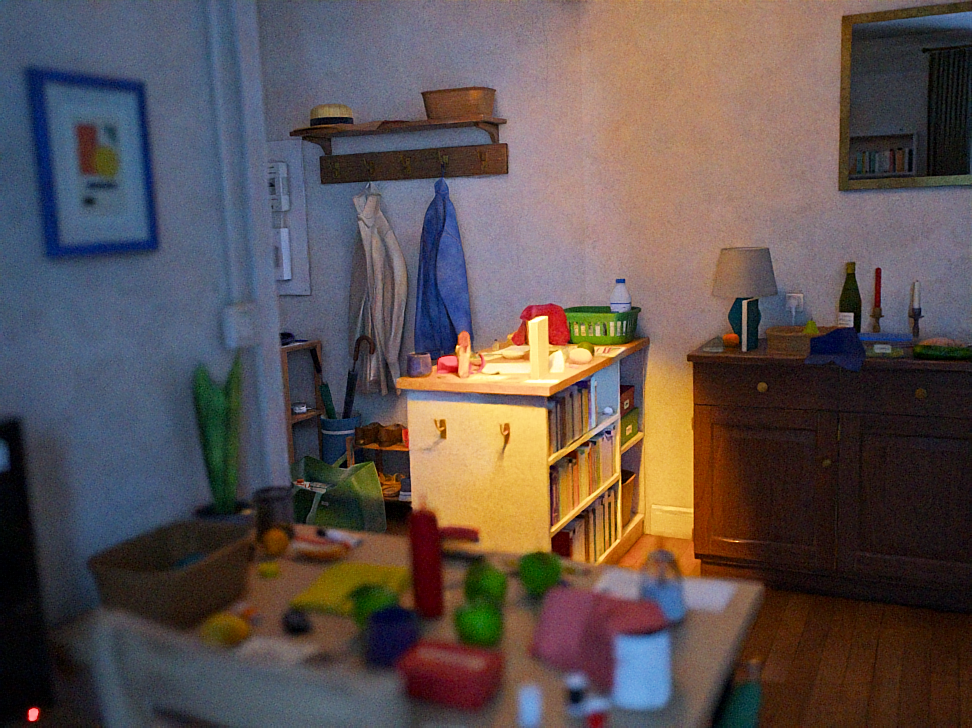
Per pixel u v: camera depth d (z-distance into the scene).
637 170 3.904
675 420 4.003
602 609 1.366
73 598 1.638
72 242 1.594
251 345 2.037
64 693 1.628
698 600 1.600
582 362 3.355
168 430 1.826
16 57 1.501
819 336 3.261
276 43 4.550
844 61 3.495
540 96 4.031
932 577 3.223
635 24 3.814
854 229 3.588
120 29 1.687
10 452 1.309
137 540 1.699
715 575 3.591
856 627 3.157
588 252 4.050
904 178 3.472
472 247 4.279
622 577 1.711
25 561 1.337
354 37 4.366
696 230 3.840
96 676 1.689
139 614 1.547
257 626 1.571
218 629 1.498
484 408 3.120
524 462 3.089
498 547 3.181
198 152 1.873
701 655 1.412
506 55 4.067
